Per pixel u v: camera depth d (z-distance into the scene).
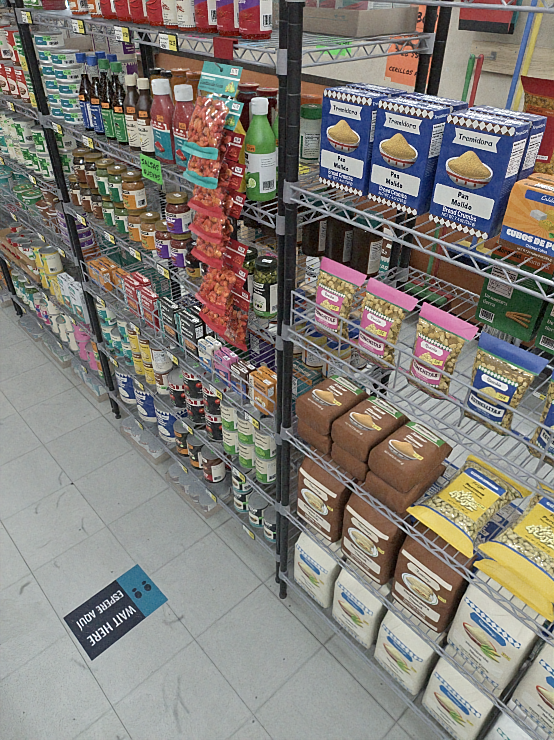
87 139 1.606
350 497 1.349
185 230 1.495
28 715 1.608
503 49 2.450
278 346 1.308
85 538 2.099
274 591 1.930
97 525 2.148
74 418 2.645
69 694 1.654
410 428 1.201
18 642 1.778
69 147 2.062
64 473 2.362
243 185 1.207
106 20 1.329
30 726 1.585
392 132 0.845
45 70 1.672
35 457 2.436
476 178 0.774
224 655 1.751
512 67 2.453
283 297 1.226
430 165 0.834
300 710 1.625
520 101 2.504
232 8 1.008
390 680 1.536
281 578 1.823
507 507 1.476
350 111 0.887
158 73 1.886
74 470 2.377
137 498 2.257
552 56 2.318
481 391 0.878
